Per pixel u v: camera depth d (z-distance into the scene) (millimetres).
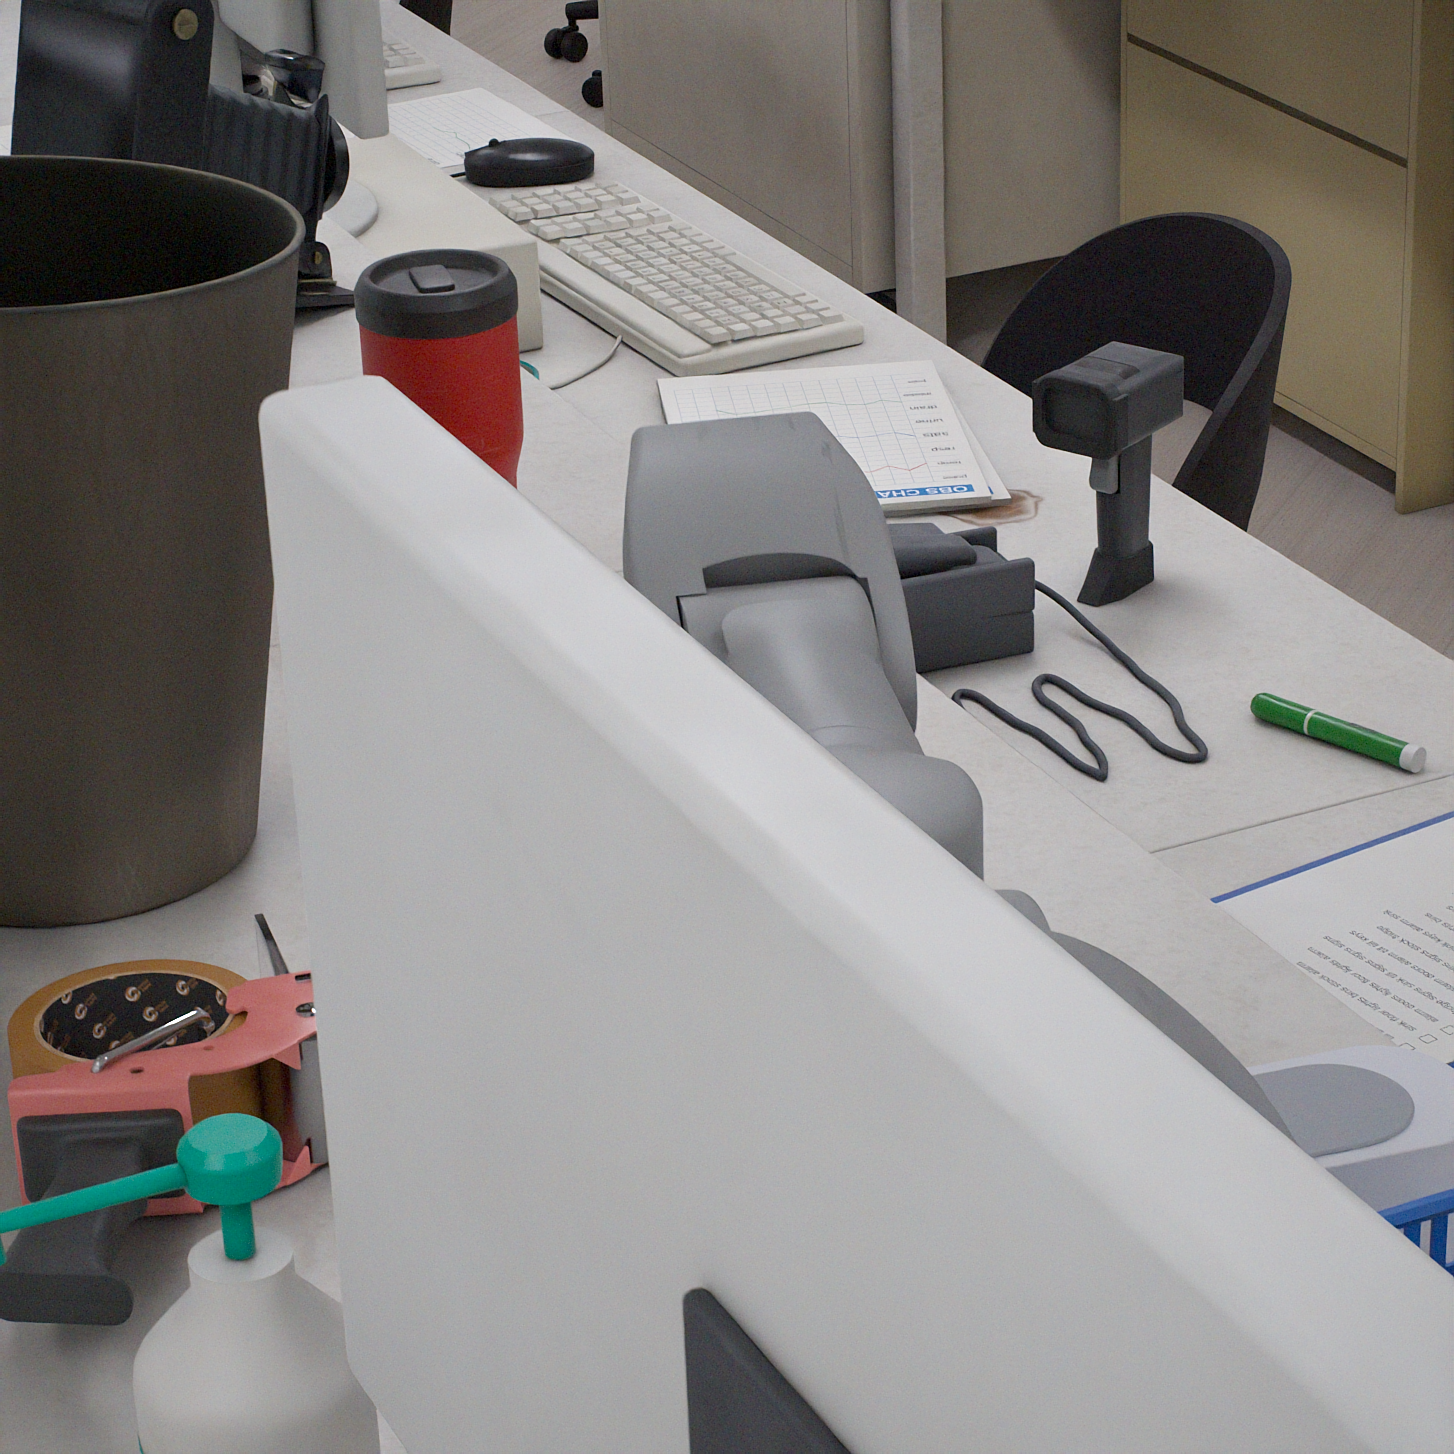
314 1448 1226
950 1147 552
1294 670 2563
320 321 2483
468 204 3193
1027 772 1879
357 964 797
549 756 666
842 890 582
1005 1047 540
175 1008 1624
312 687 783
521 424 2051
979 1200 547
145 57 2315
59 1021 1604
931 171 5161
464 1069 748
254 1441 1217
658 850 630
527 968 701
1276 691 2536
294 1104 1566
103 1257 1456
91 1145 1518
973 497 2814
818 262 5366
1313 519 4846
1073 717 2499
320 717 783
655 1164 663
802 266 3310
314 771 795
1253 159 4978
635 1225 679
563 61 6752
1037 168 5304
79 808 1741
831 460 1270
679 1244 661
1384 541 4777
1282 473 4982
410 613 717
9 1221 1187
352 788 774
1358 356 4858
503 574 692
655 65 5720
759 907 596
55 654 1702
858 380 3031
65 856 1752
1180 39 5074
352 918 793
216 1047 1547
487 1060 734
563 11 7037
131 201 1802
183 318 1643
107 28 2333
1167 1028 852
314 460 751
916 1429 585
